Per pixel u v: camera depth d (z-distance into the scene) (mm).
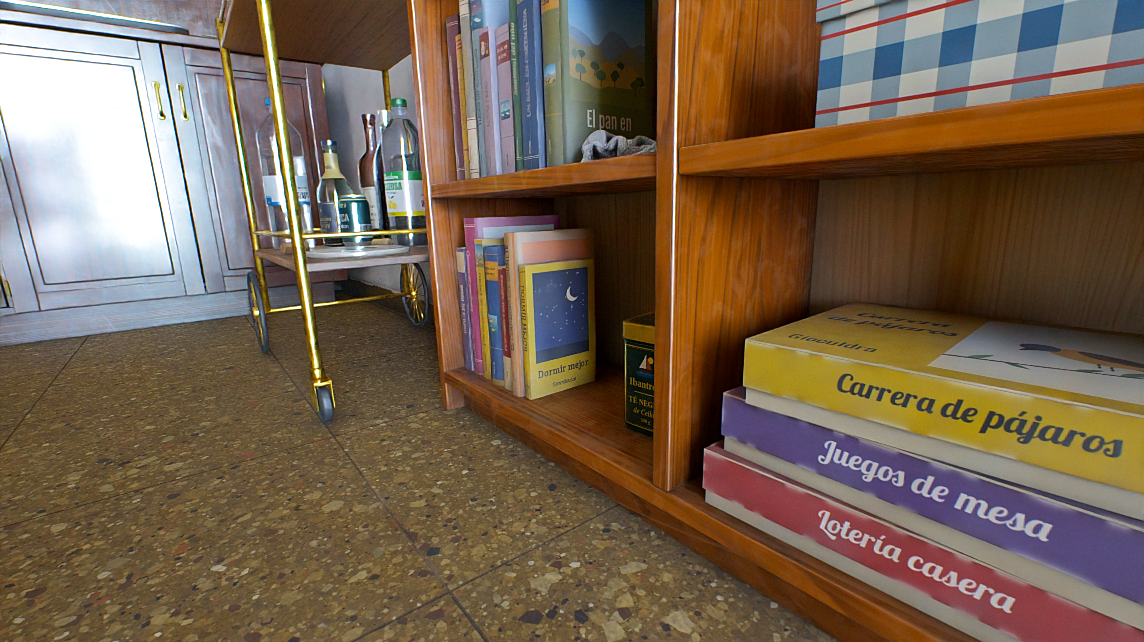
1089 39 219
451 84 710
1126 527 220
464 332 792
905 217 458
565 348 686
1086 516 231
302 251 742
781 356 341
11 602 418
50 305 1352
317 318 1605
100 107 1351
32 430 778
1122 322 358
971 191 416
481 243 701
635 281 748
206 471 637
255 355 1183
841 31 297
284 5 861
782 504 362
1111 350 307
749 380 364
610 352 821
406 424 767
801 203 496
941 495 280
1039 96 235
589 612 396
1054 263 382
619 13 562
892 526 304
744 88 410
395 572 447
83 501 572
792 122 462
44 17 1247
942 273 442
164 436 745
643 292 739
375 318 1578
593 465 516
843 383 312
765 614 389
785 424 354
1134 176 342
